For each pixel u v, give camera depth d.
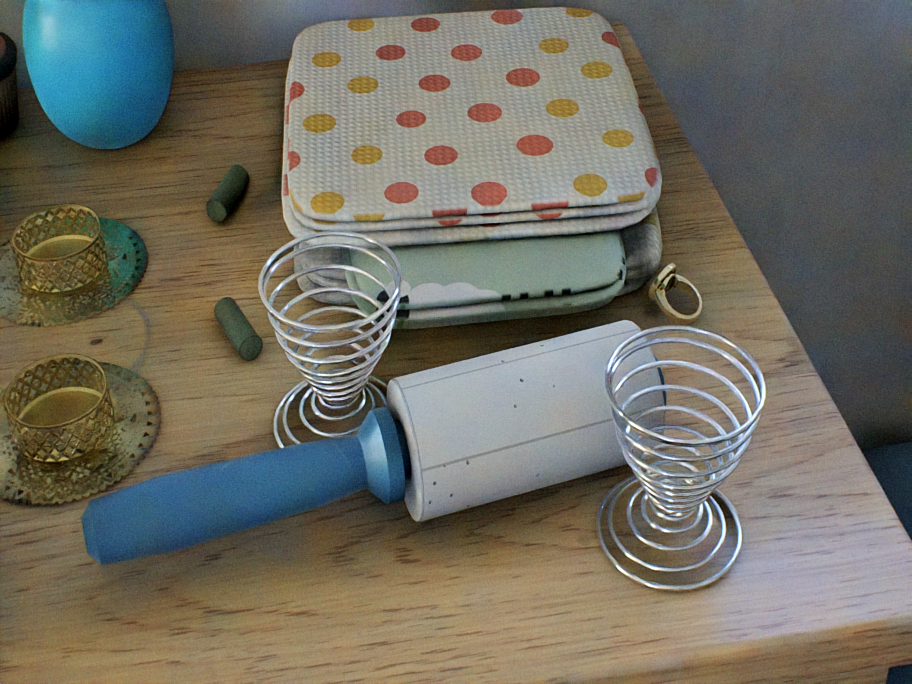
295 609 0.497
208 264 0.654
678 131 0.734
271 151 0.728
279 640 0.487
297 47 0.711
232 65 0.798
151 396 0.582
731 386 0.501
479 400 0.507
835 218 0.960
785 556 0.511
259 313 0.625
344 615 0.495
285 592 0.503
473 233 0.606
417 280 0.590
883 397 1.058
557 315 0.620
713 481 0.481
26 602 0.502
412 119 0.656
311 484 0.502
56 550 0.521
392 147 0.638
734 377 0.586
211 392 0.586
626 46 0.804
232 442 0.563
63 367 0.577
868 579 0.502
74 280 0.642
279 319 0.512
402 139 0.643
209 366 0.599
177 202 0.694
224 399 0.582
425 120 0.655
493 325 0.615
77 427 0.566
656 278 0.612
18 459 0.555
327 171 0.624
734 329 0.610
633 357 0.522
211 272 0.649
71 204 0.657
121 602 0.501
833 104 0.910
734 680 0.487
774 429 0.562
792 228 0.958
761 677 0.489
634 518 0.527
